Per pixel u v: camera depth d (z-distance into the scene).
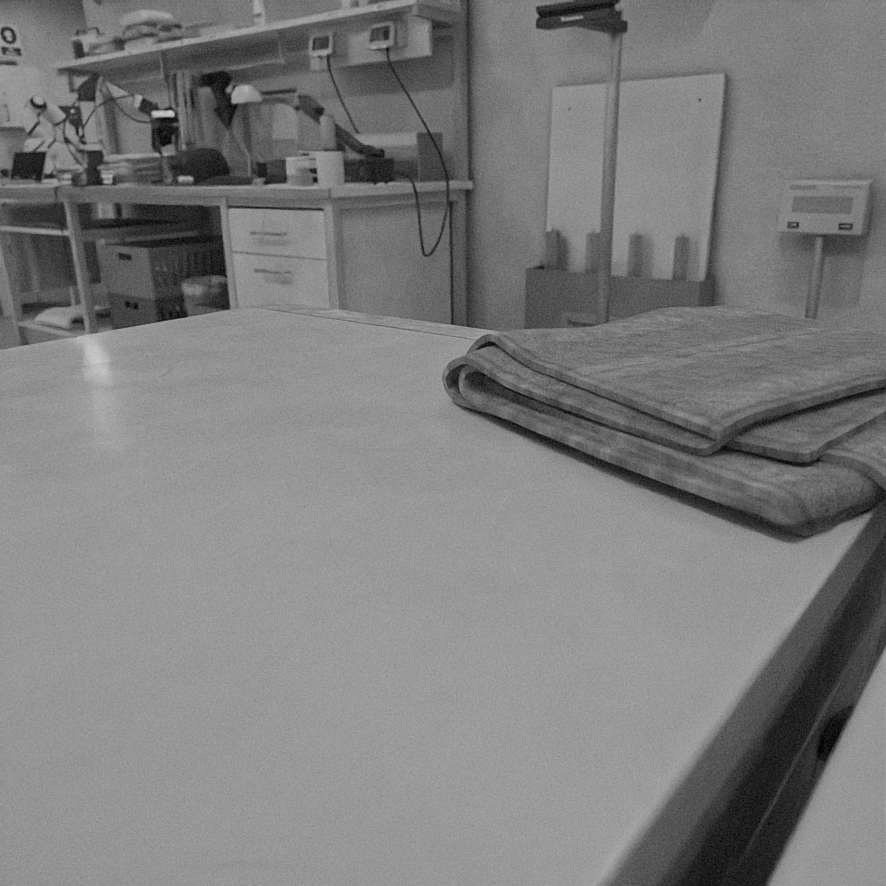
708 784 0.194
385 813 0.167
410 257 2.980
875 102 2.200
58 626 0.238
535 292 2.888
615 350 0.430
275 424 0.423
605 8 1.979
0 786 0.177
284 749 0.186
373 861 0.156
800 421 0.335
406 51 2.898
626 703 0.200
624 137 2.639
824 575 0.261
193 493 0.335
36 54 7.562
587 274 2.736
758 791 0.241
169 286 3.586
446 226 3.107
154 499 0.329
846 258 2.350
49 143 5.948
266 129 3.753
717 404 0.334
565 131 2.767
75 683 0.212
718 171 2.513
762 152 2.417
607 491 0.329
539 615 0.240
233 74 3.800
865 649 0.399
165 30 3.659
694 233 2.566
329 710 0.199
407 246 2.956
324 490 0.335
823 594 0.261
